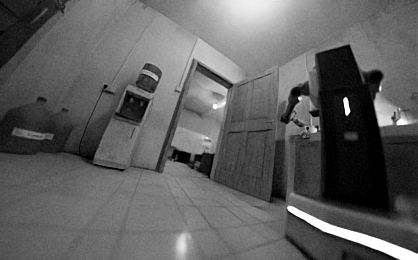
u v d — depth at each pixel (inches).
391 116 35.12
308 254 16.26
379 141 15.02
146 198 27.35
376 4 41.81
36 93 34.18
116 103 58.83
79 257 9.05
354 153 17.02
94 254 9.97
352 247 11.75
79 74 51.63
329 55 24.85
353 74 20.46
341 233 13.19
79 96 51.00
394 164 22.83
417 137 20.42
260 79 77.97
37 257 7.59
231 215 29.00
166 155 65.96
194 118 267.94
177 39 81.63
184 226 19.87
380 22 42.08
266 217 31.87
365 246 10.93
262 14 65.42
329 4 49.07
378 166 14.32
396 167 22.37
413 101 30.76
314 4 51.83
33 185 16.67
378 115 38.99
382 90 39.06
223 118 98.32
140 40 68.47
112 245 11.87
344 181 16.85
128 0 62.23
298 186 43.54
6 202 11.32
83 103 51.60
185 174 78.62
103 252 10.58
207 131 280.50
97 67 55.88
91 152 51.19
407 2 36.75
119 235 13.77
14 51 22.71
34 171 21.24
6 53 21.54
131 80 63.68
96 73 55.46
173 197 32.54
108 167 45.10
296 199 21.55
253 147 65.18
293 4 55.48
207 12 71.83
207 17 74.98
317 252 14.29
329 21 56.47
